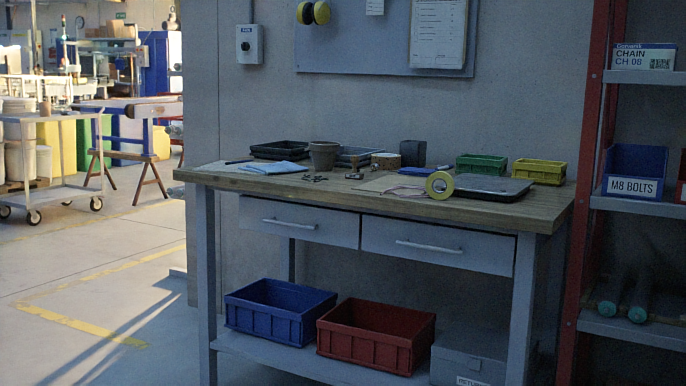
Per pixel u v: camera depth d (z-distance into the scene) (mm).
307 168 2228
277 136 2821
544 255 2322
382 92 2536
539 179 2061
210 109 2984
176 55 10311
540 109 2245
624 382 2035
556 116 2222
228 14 2845
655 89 2056
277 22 2724
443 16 2314
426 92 2445
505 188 1837
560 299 2213
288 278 2782
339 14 2552
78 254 4079
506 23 2255
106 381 2475
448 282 2529
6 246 4209
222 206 3045
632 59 1633
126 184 6423
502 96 2304
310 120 2723
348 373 2127
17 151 5672
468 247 1775
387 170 2285
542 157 2269
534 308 2373
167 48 10157
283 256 2775
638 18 2046
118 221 4941
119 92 13407
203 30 2929
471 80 2350
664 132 2063
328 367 2166
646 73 1593
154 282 3600
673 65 1590
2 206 4878
